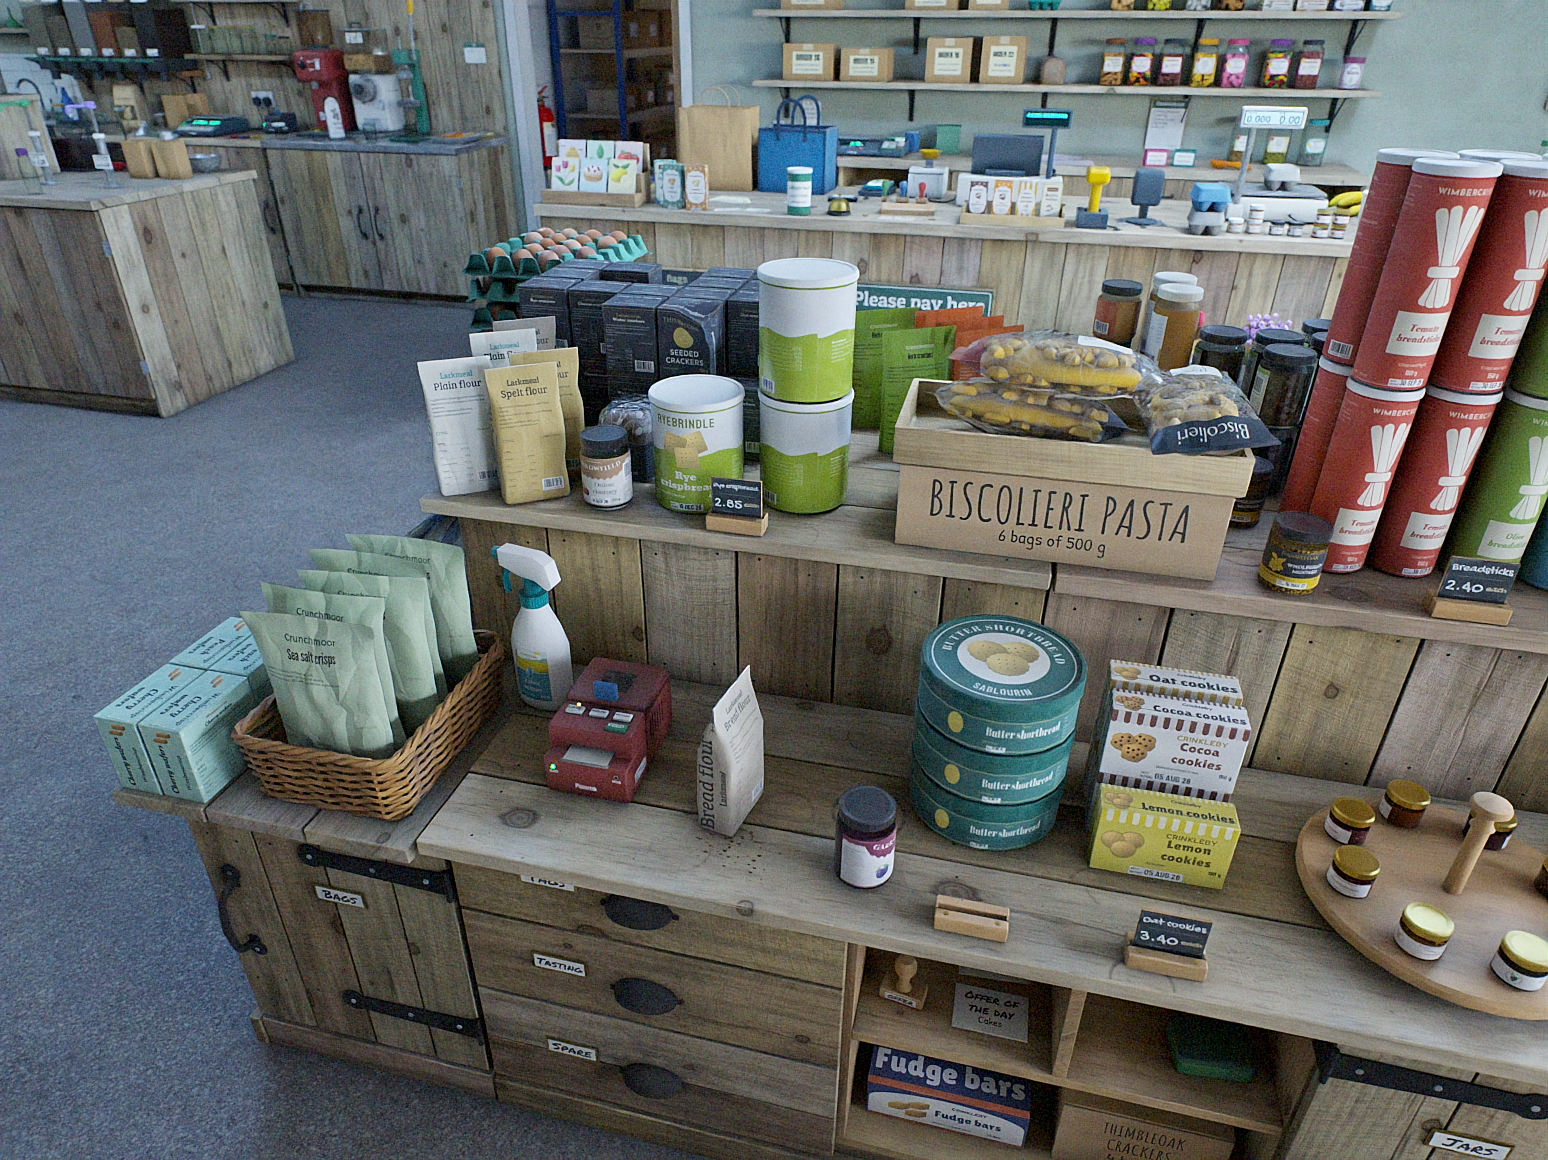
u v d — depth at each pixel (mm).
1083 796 1292
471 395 1391
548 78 6737
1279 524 1180
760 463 1407
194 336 4401
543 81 6675
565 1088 1530
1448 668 1211
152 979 1800
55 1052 1672
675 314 1475
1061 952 1076
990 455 1220
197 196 4316
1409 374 1115
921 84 5000
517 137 5928
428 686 1333
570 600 1500
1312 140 4784
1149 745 1154
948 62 4968
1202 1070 1265
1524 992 994
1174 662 1299
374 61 5661
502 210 5979
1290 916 1120
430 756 1297
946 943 1086
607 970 1362
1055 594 1296
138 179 4327
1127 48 4953
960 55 4942
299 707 1229
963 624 1237
